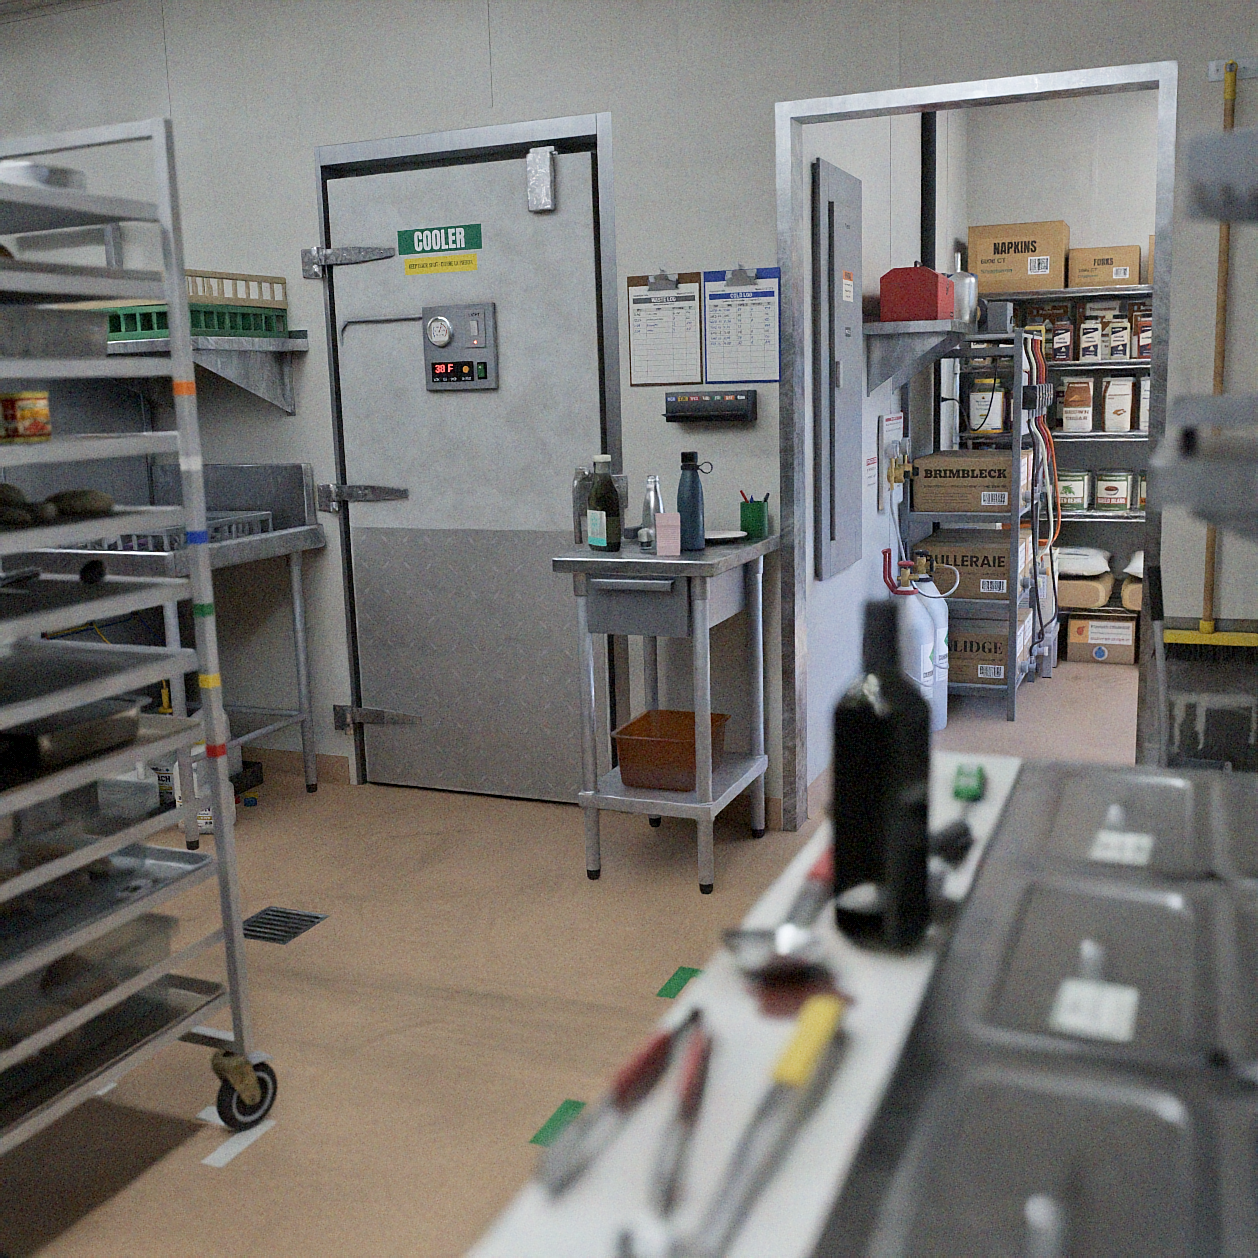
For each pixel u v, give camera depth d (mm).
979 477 5082
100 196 2030
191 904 3552
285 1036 2805
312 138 4204
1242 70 3166
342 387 4326
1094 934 1042
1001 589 5127
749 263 3728
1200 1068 883
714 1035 954
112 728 2224
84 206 2001
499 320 4062
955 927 1155
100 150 4539
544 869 3736
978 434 6212
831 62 3542
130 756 2143
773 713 3943
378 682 4477
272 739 4702
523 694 4264
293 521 4412
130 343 3970
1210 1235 706
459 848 3927
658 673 4066
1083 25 3288
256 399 4468
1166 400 3368
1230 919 1112
